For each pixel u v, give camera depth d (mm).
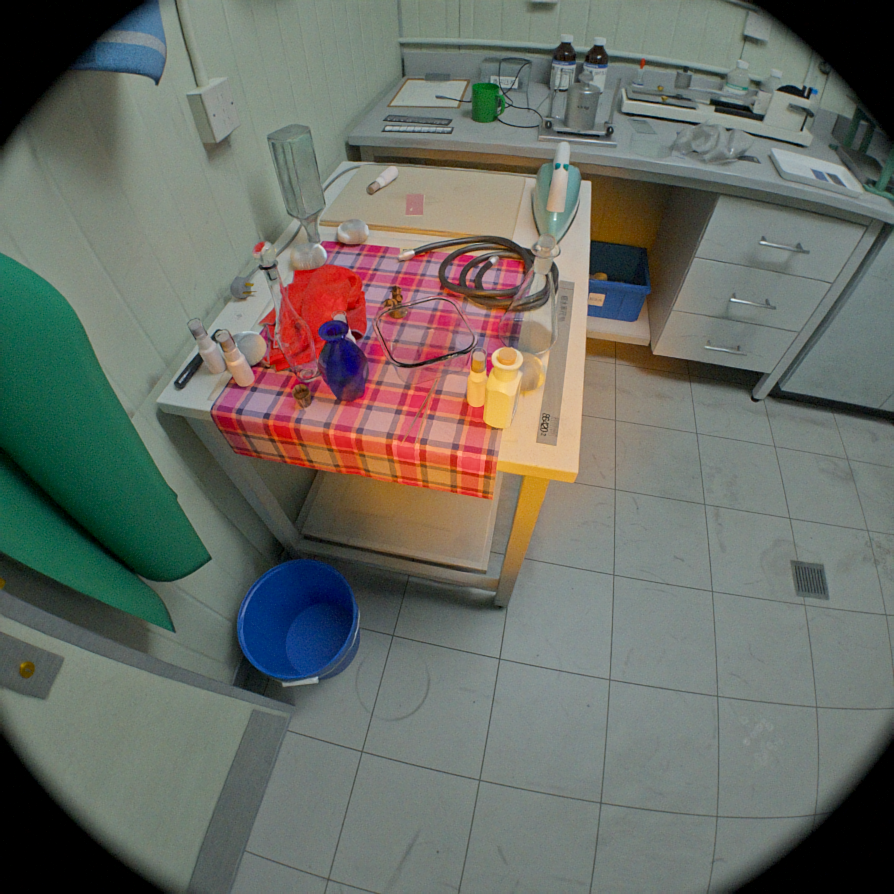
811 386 1598
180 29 607
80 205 542
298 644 1255
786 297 1362
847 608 1269
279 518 1139
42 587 576
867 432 1654
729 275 1356
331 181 1150
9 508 436
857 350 1425
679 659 1217
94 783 492
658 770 1061
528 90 1451
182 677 666
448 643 1259
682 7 1230
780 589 1317
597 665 1217
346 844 982
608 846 968
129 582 638
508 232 972
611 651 1237
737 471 1564
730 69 1338
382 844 983
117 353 660
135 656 559
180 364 804
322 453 736
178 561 724
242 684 1185
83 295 580
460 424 690
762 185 1095
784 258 1265
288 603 1239
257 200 933
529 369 706
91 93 500
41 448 467
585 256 946
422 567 1233
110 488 555
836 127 1343
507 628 1280
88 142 525
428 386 736
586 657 1230
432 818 1017
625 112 1338
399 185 1106
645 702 1157
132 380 699
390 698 1179
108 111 539
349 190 1097
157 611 677
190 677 687
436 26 1446
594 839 979
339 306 817
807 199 1087
